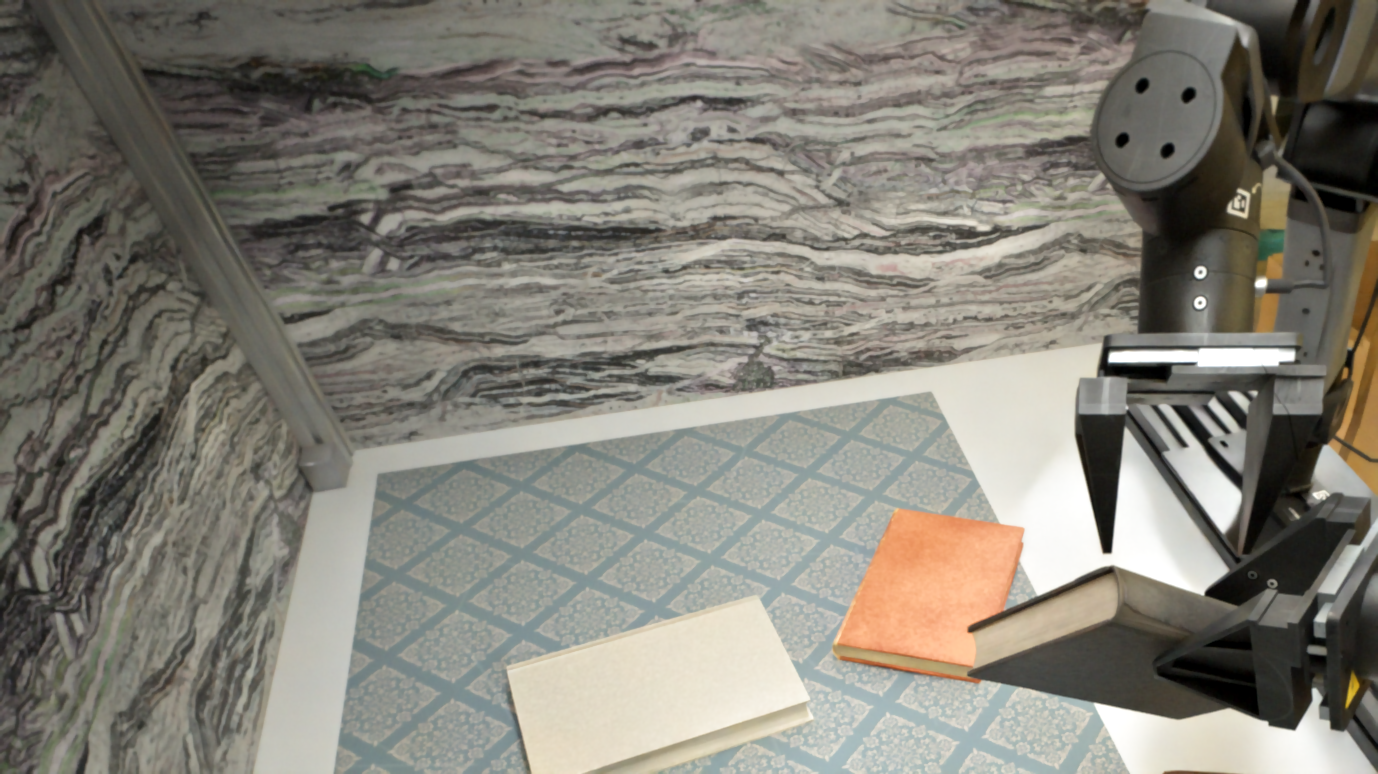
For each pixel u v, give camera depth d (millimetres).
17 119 725
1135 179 432
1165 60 420
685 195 1041
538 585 997
